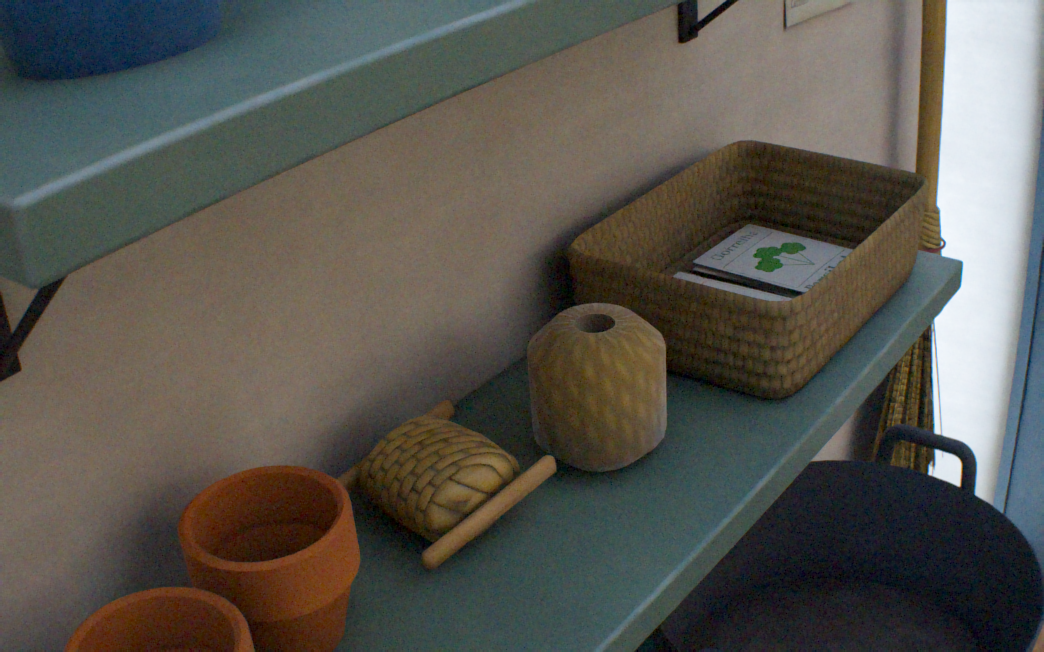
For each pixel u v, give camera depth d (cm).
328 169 62.3
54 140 30.2
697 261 87.5
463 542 60.4
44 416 51.3
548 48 41.5
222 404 60.1
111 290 52.9
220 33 38.8
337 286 64.9
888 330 80.2
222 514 56.7
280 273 61.3
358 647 56.3
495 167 73.5
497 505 61.5
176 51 36.6
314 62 34.5
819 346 73.8
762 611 100.4
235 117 31.3
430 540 61.6
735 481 66.4
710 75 91.9
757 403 73.3
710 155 90.4
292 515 58.4
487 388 76.8
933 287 85.3
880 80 120.6
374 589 60.1
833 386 74.4
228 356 59.7
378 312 68.1
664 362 66.7
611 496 66.0
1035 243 220.3
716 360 73.5
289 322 62.6
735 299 70.4
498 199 74.5
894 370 134.9
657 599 58.9
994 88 218.4
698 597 99.2
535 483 62.9
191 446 59.0
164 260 55.0
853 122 117.0
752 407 73.0
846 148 116.9
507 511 65.3
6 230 27.1
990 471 252.3
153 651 50.2
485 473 61.8
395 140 65.9
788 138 105.6
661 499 65.5
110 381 54.0
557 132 77.7
